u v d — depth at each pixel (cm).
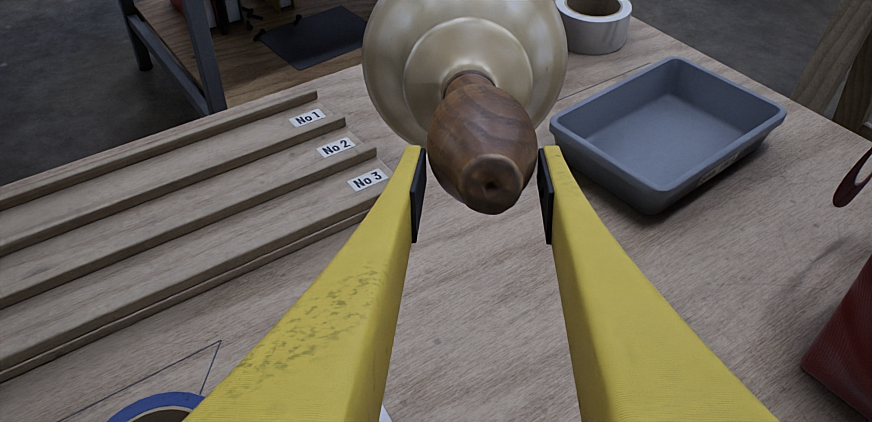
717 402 7.6
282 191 73.0
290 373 8.3
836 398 56.9
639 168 78.0
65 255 66.9
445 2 25.1
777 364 59.3
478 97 15.6
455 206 73.9
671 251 69.1
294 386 8.1
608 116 83.0
